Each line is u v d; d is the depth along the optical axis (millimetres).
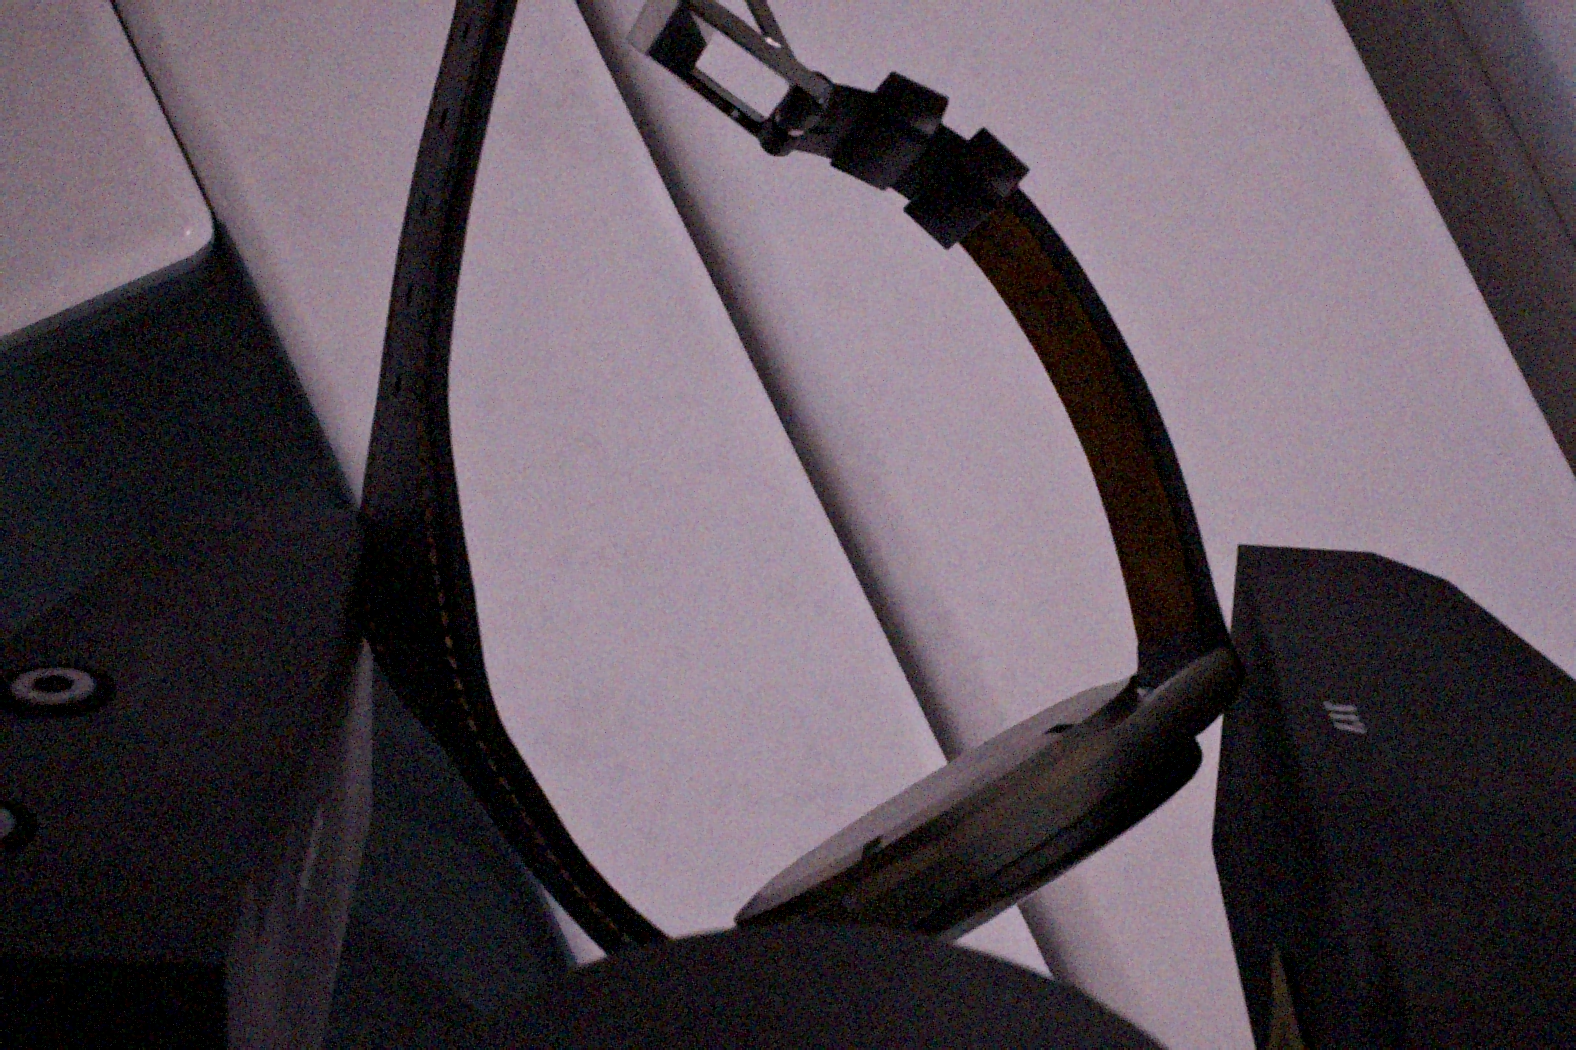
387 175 518
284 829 252
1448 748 271
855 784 513
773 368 531
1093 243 535
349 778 291
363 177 518
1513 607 535
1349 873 252
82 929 224
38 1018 223
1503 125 581
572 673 510
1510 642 288
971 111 535
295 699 270
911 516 524
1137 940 518
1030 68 538
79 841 249
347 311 514
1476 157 589
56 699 268
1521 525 537
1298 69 544
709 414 519
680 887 507
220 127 516
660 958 207
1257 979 283
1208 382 534
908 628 526
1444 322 541
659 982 204
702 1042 198
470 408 514
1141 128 539
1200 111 541
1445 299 541
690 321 521
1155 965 518
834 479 528
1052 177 536
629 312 520
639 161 524
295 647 278
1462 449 538
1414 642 287
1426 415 538
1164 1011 517
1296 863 266
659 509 516
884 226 531
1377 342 538
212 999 222
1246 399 534
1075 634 524
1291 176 541
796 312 527
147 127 515
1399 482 535
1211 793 523
